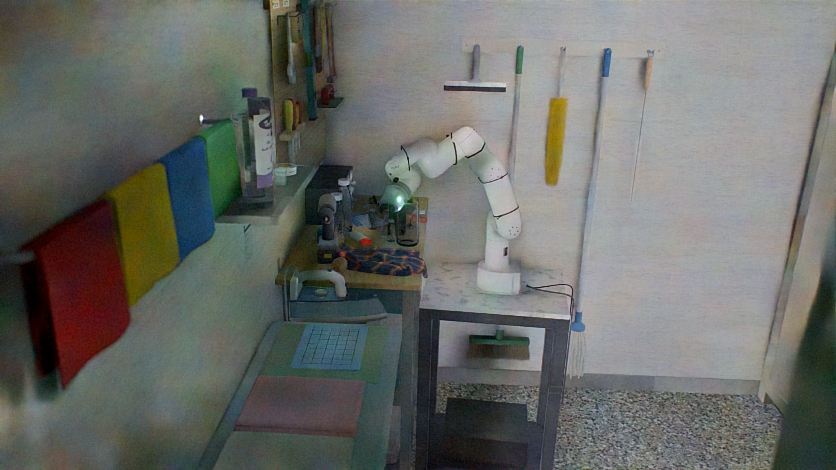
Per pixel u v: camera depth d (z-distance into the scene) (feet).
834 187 8.792
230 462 4.609
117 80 3.612
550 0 9.026
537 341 10.738
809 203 9.363
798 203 9.799
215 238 5.291
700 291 10.328
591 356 10.785
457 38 9.244
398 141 9.760
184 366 4.735
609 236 10.098
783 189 9.740
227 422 5.132
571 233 10.109
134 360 3.943
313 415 5.135
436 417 8.926
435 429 8.689
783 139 9.501
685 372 10.805
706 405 10.583
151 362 4.181
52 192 3.047
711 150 9.599
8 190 2.735
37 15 2.883
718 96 9.344
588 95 9.420
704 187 9.783
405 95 9.535
